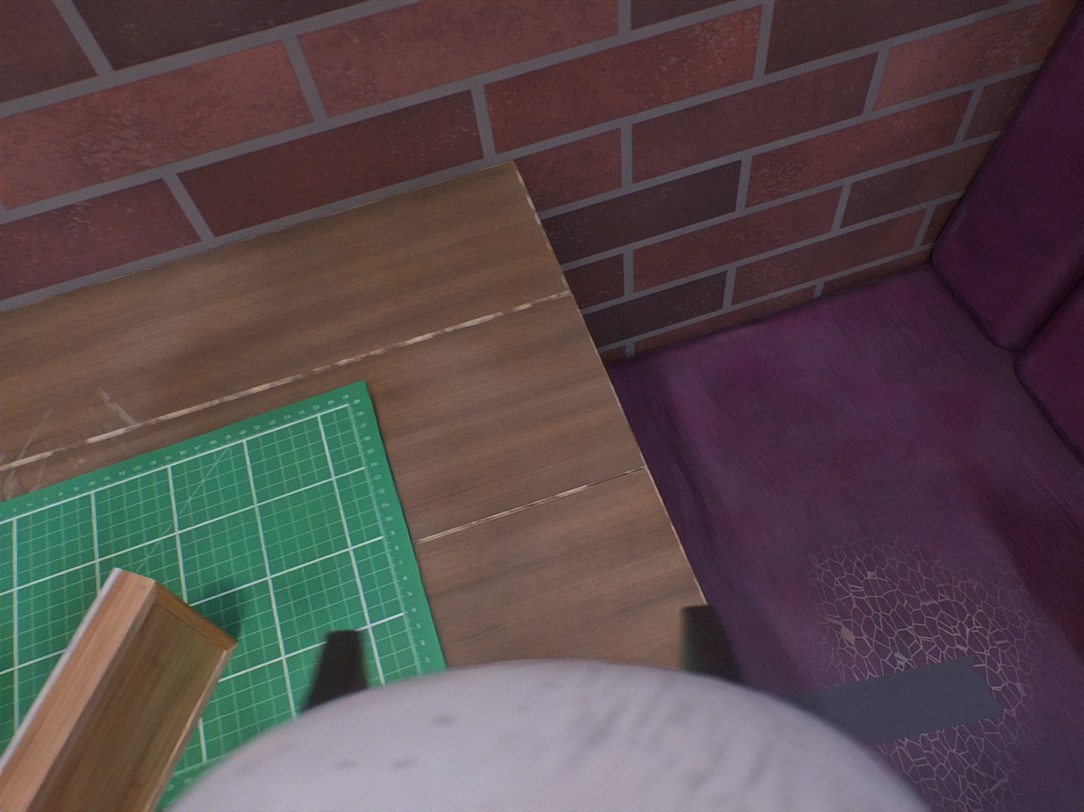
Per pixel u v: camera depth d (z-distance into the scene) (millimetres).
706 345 920
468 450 547
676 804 57
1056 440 823
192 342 616
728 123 727
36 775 367
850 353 896
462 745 62
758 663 743
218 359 606
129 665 405
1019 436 828
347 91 595
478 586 499
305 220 675
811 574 779
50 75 526
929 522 793
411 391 575
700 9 627
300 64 569
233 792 66
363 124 621
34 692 490
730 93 701
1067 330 776
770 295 956
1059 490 796
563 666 73
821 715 715
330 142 624
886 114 776
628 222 789
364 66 584
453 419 561
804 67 702
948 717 704
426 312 609
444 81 612
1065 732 691
